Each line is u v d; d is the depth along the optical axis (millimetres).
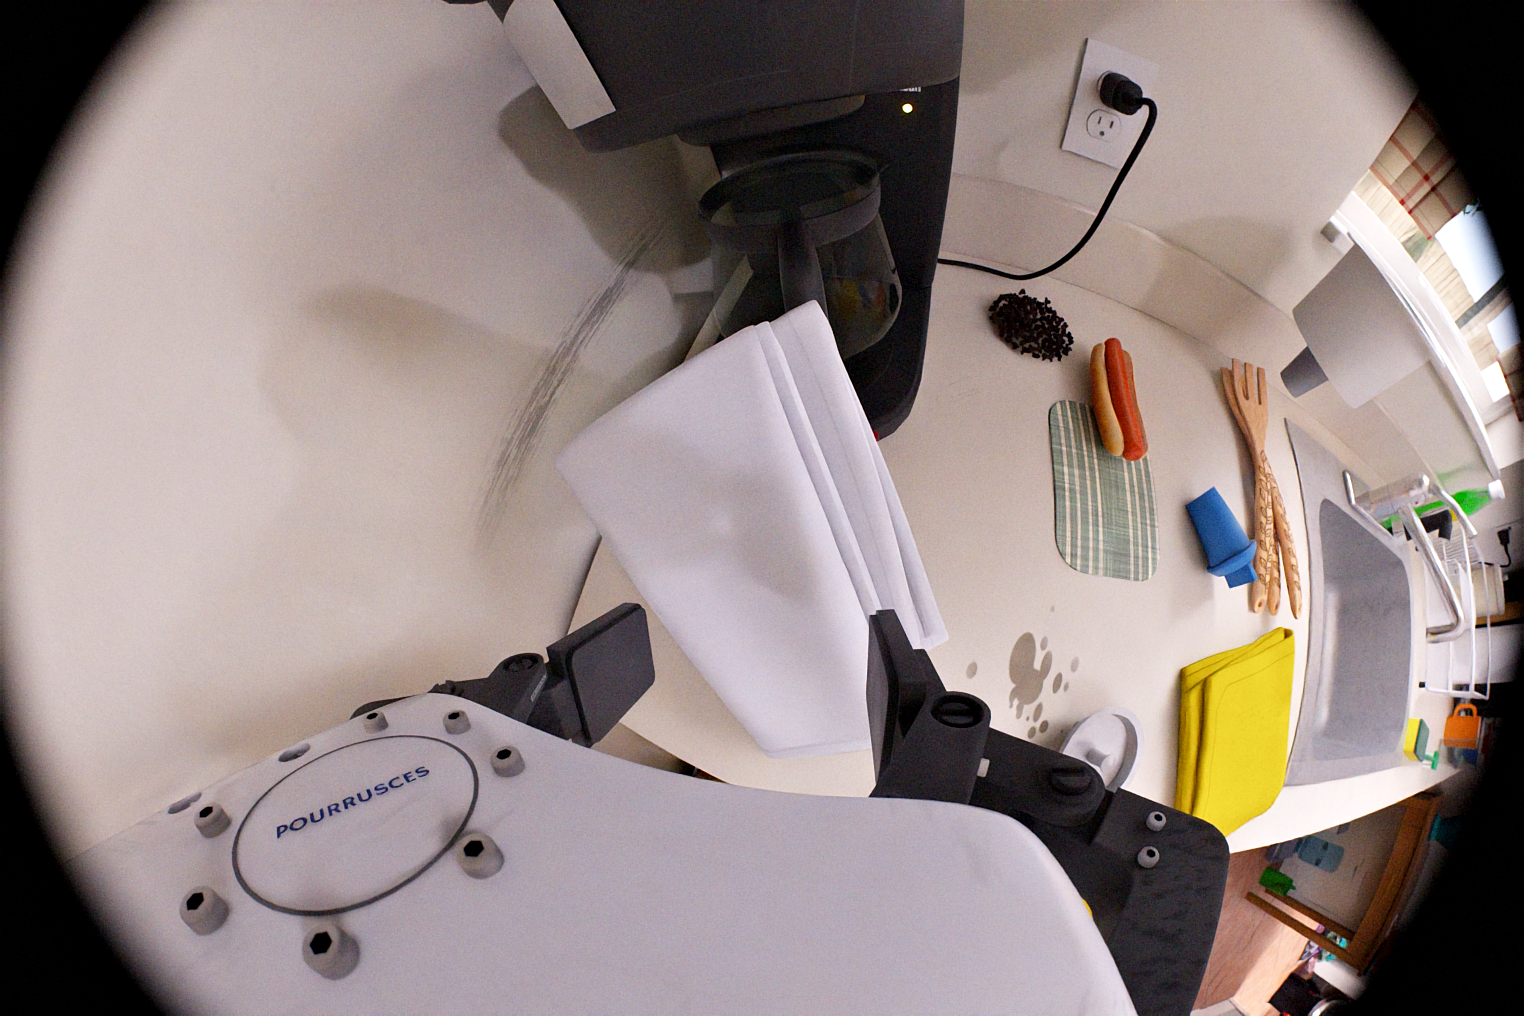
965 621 209
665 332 337
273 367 59
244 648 50
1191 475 171
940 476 246
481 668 215
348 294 83
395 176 74
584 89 53
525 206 153
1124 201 149
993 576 212
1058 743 157
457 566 189
